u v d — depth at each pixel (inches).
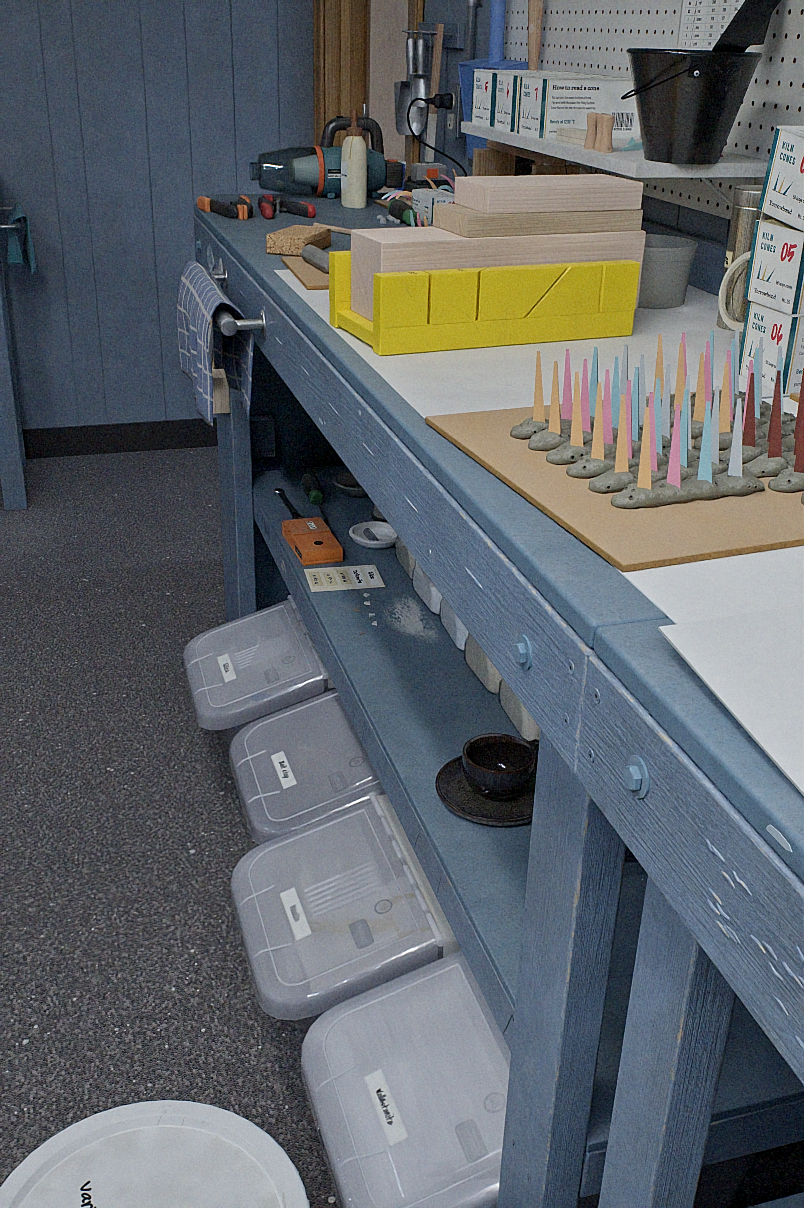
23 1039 66.45
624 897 50.55
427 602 74.70
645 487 33.50
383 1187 46.81
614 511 33.16
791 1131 42.35
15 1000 69.07
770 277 45.03
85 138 139.17
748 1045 43.29
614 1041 43.31
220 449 100.88
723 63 50.71
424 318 49.02
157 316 150.50
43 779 89.15
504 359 49.10
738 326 50.09
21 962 71.86
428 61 104.95
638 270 52.20
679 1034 28.67
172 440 157.70
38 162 138.85
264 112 143.59
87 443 154.60
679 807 24.18
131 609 115.13
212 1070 64.87
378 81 141.09
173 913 76.20
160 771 90.53
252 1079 64.39
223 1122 44.02
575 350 50.82
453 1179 50.88
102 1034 66.95
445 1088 55.34
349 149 86.62
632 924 49.03
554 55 78.02
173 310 150.74
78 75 136.09
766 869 21.23
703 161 53.59
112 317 148.96
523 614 31.51
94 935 74.16
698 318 57.25
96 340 149.62
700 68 50.50
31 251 128.29
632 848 26.53
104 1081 63.98
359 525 85.24
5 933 74.09
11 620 112.37
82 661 105.60
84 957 72.40
